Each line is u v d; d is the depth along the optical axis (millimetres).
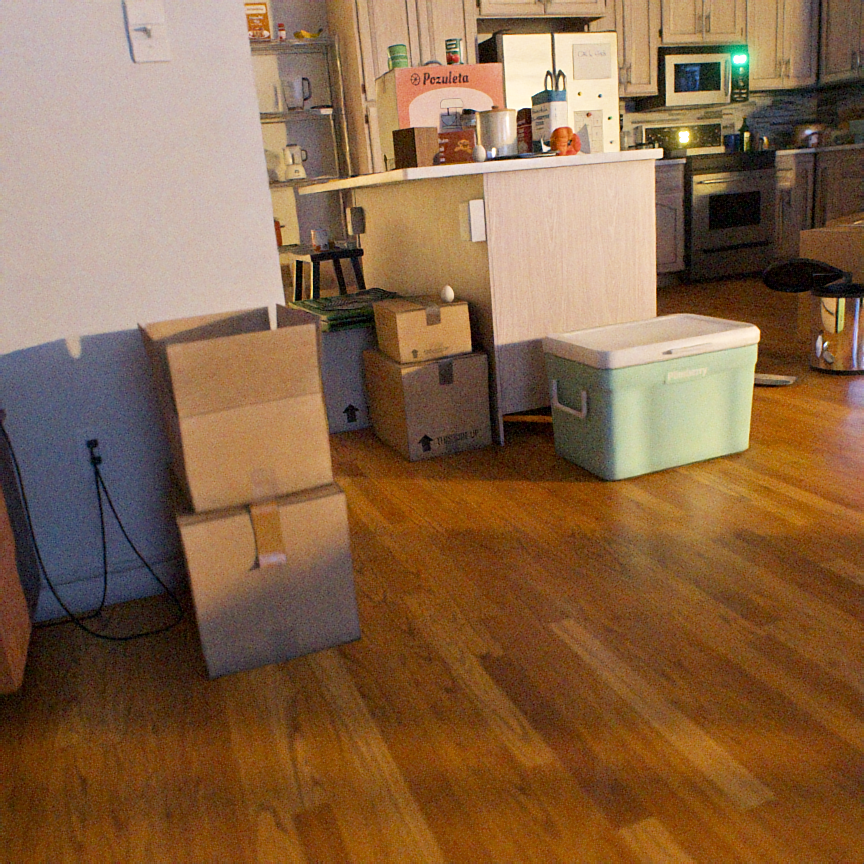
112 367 1738
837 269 3355
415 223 3102
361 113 4981
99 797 1229
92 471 1769
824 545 1814
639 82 5843
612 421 2240
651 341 2254
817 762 1163
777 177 6113
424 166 2516
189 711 1425
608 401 2224
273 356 1439
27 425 1706
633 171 2641
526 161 2476
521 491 2303
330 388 2995
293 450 1508
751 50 6096
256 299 1811
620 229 2675
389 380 2678
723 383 2341
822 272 3405
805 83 6336
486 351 2684
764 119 6672
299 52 5303
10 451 1706
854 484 2133
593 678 1413
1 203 1592
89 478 1771
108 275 1692
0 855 1128
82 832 1160
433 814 1136
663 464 2339
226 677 1519
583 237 2634
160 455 1818
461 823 1115
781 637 1480
